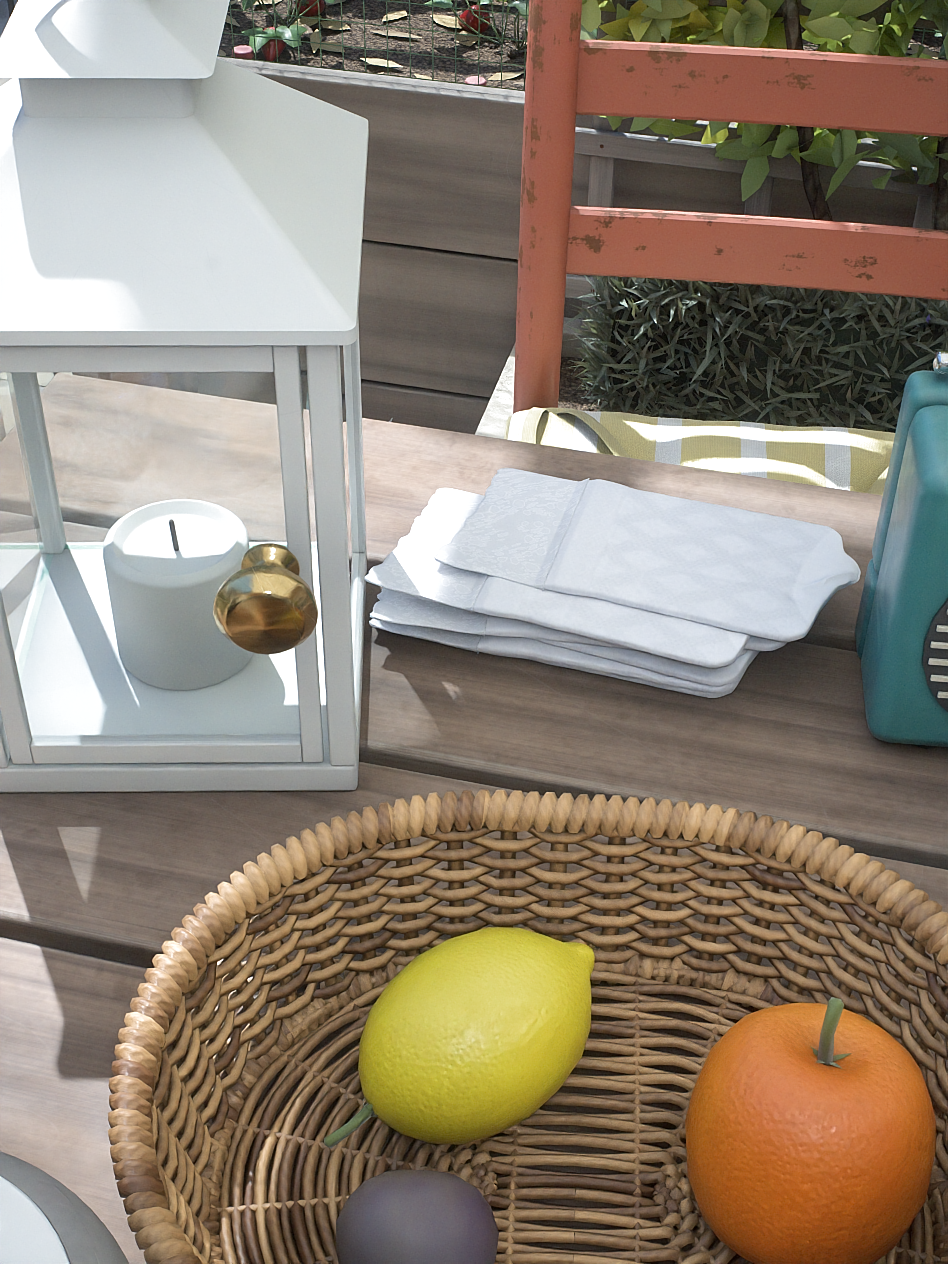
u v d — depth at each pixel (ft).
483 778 2.236
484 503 2.456
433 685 2.342
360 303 6.140
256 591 1.846
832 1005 1.587
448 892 1.911
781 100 3.925
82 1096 1.845
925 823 2.161
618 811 1.861
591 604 2.306
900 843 2.141
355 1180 1.737
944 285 4.107
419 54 5.554
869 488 4.057
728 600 2.298
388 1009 1.715
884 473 3.995
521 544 2.389
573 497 2.471
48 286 1.732
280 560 1.927
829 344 4.853
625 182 5.606
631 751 2.251
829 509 2.653
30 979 1.961
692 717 2.301
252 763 2.159
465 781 2.204
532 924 1.939
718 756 2.246
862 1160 1.540
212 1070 1.767
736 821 1.855
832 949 1.862
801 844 1.827
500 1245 1.691
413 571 2.364
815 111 3.929
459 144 5.660
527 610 2.296
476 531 2.405
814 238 4.091
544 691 2.336
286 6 6.437
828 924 2.035
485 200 5.765
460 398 6.291
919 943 1.777
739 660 2.311
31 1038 1.901
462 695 2.328
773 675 2.366
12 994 1.945
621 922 1.922
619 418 4.205
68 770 2.151
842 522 2.628
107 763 2.155
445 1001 1.686
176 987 1.684
